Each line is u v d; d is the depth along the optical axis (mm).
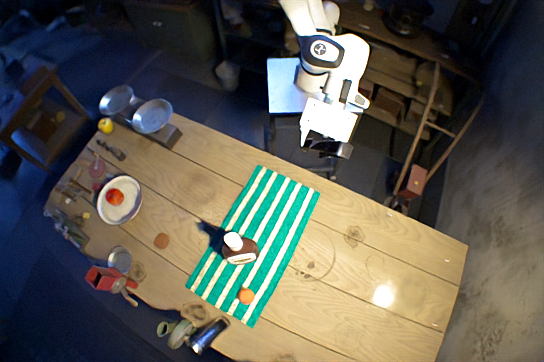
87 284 1527
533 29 751
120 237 924
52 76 1510
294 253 892
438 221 1346
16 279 1498
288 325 786
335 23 883
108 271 705
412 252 873
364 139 1984
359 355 728
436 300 788
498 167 915
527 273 523
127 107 1106
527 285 501
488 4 1009
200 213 964
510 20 1006
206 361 1336
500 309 569
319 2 788
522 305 482
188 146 1095
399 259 866
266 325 787
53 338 1324
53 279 1526
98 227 941
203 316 801
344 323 780
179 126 1144
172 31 2162
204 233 930
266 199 977
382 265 860
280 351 748
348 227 926
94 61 2591
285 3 628
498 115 1029
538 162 640
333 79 632
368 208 955
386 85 1626
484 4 975
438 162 1358
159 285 847
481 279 746
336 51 593
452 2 1217
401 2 1184
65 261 1594
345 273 855
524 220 634
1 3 3663
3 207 1787
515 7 938
